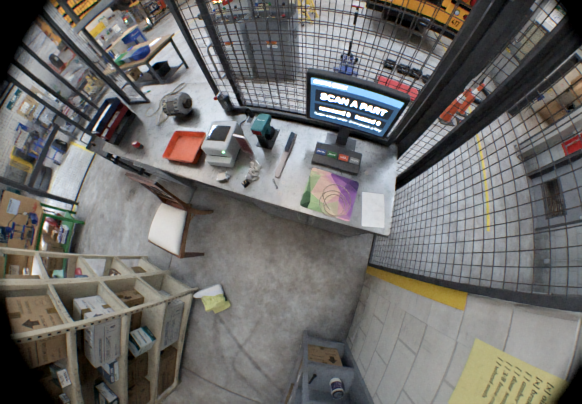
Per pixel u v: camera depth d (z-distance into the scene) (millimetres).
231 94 1052
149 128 1010
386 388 586
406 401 423
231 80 789
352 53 2594
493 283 1451
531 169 1805
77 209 1822
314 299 1542
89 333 423
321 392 850
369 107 581
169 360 1091
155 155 933
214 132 792
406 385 485
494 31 203
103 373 438
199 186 1751
